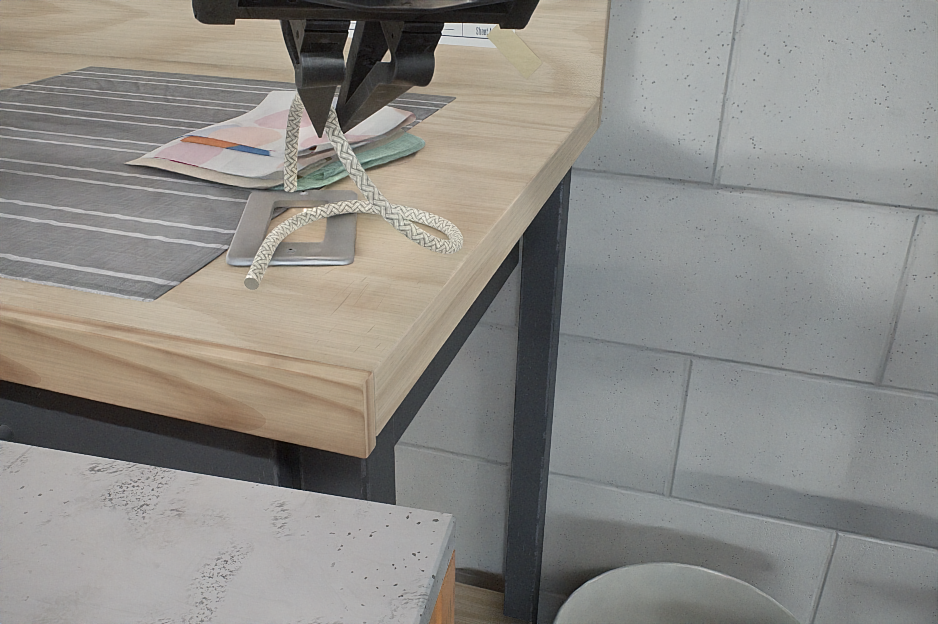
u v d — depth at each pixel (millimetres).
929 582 1015
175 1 963
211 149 620
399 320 414
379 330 405
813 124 837
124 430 463
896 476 969
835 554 1037
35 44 1045
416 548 305
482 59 888
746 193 885
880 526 1003
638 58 860
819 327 923
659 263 946
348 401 368
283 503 326
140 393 404
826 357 935
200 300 429
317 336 398
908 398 926
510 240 581
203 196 567
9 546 300
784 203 878
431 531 314
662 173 903
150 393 402
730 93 848
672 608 1044
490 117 778
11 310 415
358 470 440
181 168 601
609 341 1006
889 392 930
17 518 314
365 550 304
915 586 1023
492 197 579
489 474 1144
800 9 797
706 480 1047
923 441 942
